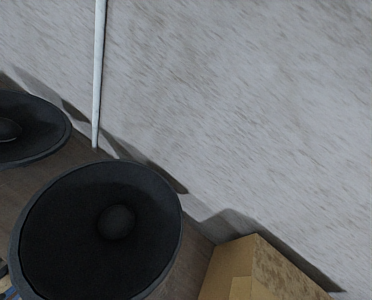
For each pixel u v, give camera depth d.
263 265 0.342
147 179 0.435
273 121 0.272
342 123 0.234
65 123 0.421
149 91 0.342
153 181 0.438
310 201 0.329
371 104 0.210
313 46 0.202
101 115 0.454
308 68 0.216
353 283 0.411
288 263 0.385
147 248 0.338
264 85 0.248
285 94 0.243
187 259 0.454
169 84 0.314
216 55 0.252
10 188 0.356
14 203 0.344
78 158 0.481
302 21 0.194
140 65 0.317
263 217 0.413
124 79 0.352
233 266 0.377
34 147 0.362
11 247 0.224
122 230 0.335
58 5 0.318
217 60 0.256
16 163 0.308
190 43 0.258
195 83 0.291
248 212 0.426
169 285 0.392
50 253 0.253
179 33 0.257
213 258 0.477
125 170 0.415
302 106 0.243
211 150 0.362
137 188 0.420
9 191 0.352
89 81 0.399
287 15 0.197
